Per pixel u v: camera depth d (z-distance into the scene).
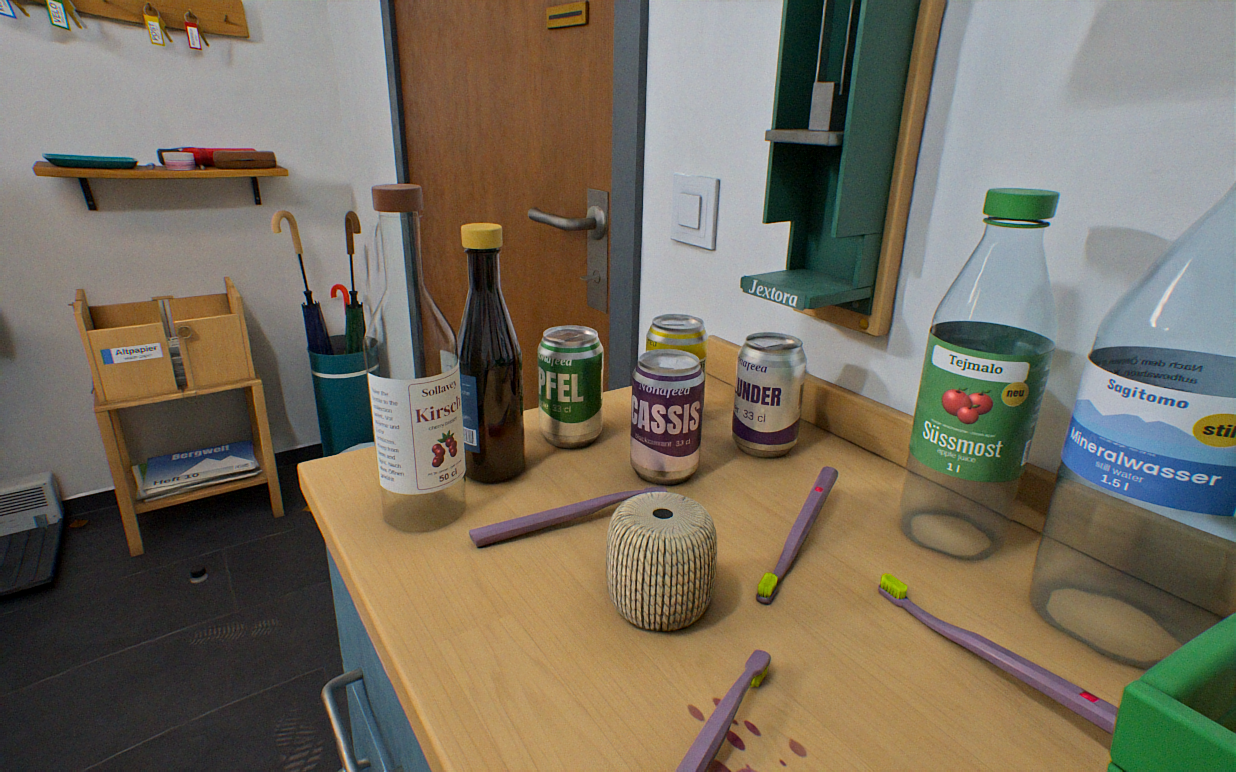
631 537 0.461
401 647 0.464
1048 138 0.558
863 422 0.730
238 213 2.226
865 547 0.576
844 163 0.611
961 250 0.631
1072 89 0.542
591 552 0.562
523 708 0.419
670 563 0.453
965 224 0.624
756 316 0.861
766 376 0.678
